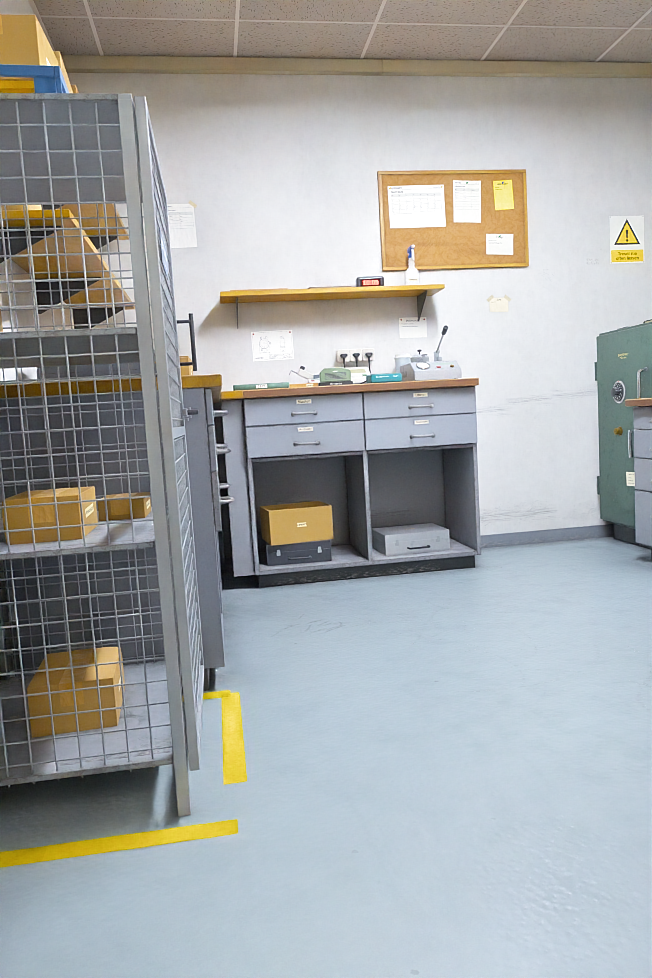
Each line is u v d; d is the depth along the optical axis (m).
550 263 3.873
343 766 1.589
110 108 1.323
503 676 2.061
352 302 3.730
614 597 2.812
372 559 3.350
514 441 3.931
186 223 3.567
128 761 1.411
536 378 3.918
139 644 2.032
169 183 3.542
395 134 3.687
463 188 3.752
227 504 3.724
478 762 1.571
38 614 1.983
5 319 2.268
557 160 3.828
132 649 2.030
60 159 1.555
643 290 3.967
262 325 3.671
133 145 1.301
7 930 1.128
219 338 3.644
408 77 3.672
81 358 1.730
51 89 1.426
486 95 3.740
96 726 1.574
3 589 2.043
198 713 1.646
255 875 1.227
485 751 1.619
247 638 2.567
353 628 2.611
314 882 1.199
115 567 2.003
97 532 1.536
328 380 3.294
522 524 3.980
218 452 2.225
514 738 1.674
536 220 3.840
